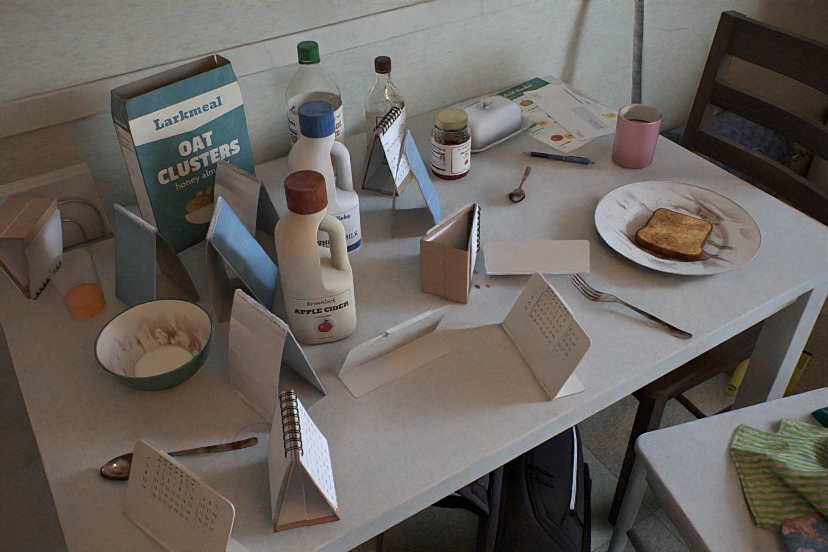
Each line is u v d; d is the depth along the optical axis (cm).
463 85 168.4
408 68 157.9
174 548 83.8
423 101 164.7
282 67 142.3
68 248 127.7
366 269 122.5
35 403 101.6
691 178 141.9
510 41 168.8
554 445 130.6
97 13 119.9
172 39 128.4
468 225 120.1
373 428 97.3
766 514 118.7
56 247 120.0
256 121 145.5
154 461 83.7
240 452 94.7
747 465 126.6
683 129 200.1
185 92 114.0
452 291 114.8
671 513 127.0
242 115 123.0
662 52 198.7
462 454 93.9
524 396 101.0
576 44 180.3
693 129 166.3
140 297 112.8
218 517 79.5
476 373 104.4
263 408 97.8
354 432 96.8
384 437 96.1
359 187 141.5
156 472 84.0
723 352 147.6
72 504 89.3
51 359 108.0
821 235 127.4
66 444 96.2
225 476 92.0
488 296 116.8
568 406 99.5
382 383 103.0
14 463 158.5
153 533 85.5
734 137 199.0
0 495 125.2
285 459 79.9
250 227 118.7
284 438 81.3
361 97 155.5
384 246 127.2
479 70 168.5
